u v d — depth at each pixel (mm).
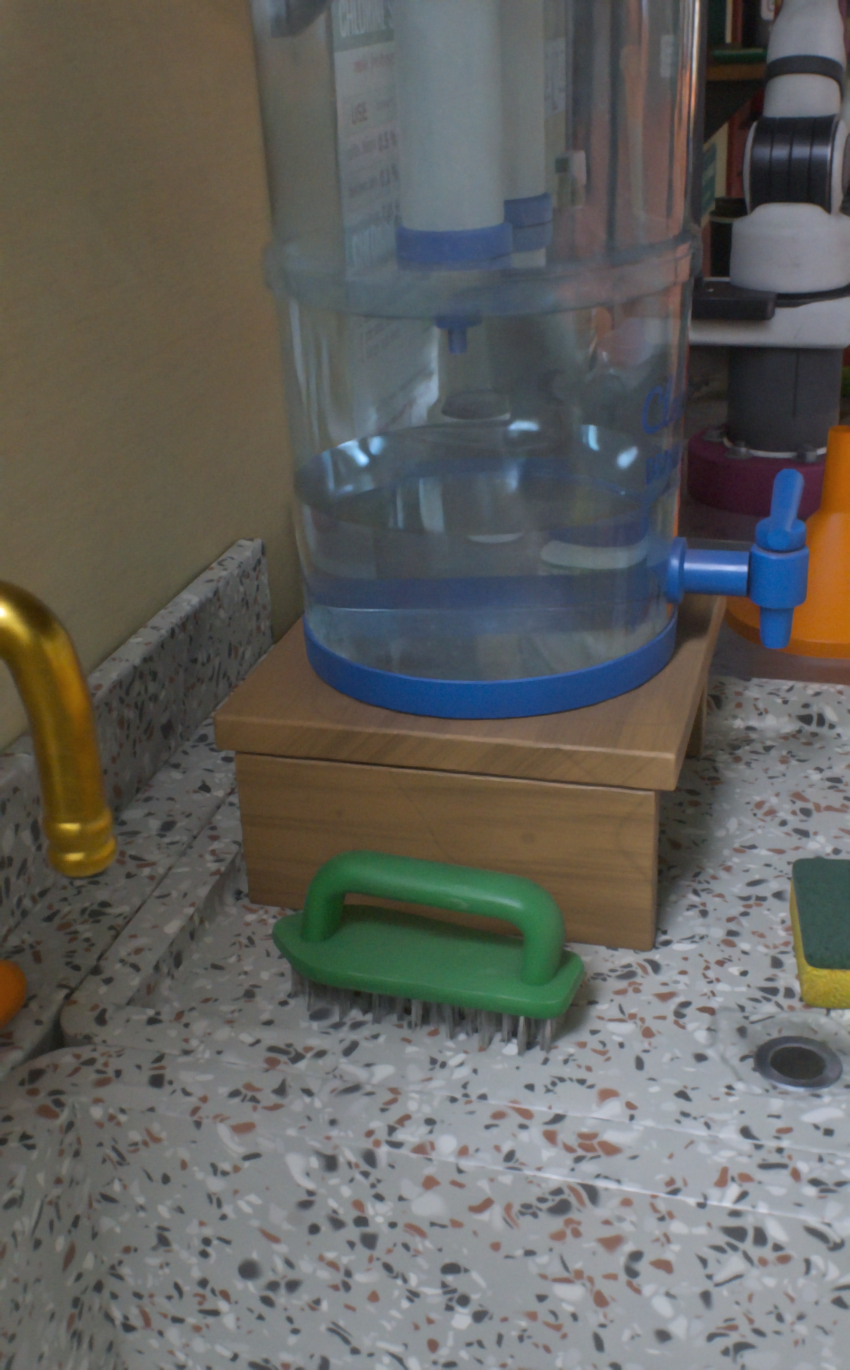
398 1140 681
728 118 3354
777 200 1342
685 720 819
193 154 1034
